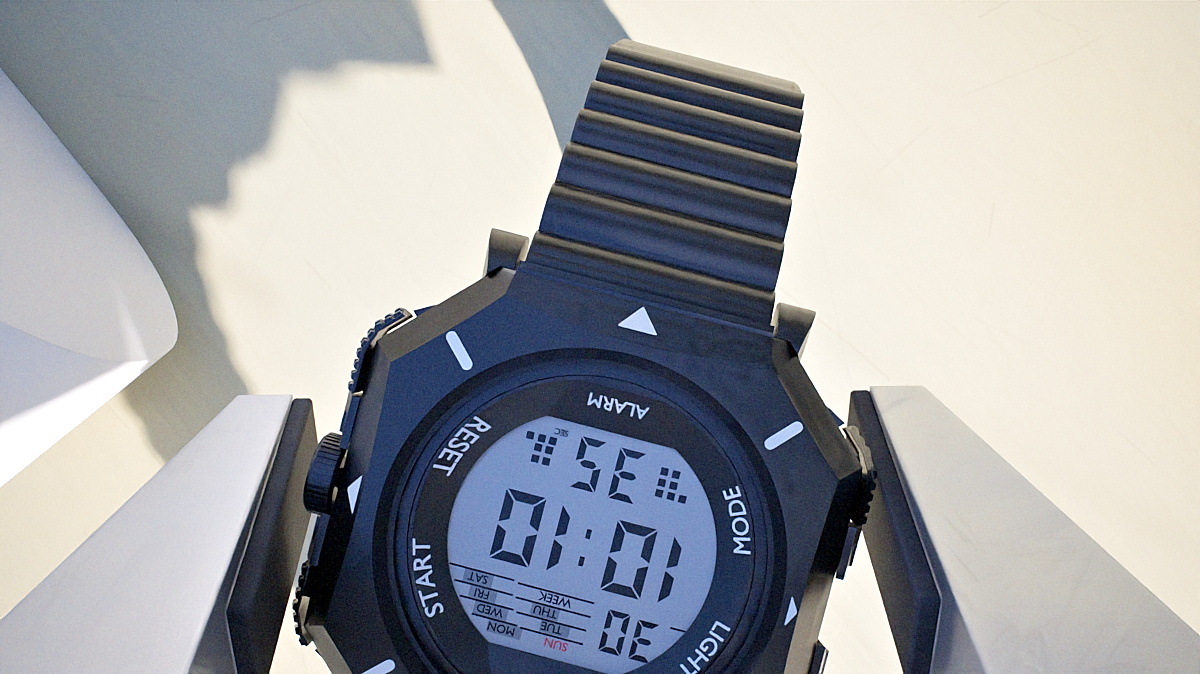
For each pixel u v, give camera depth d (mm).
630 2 223
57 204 202
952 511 120
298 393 227
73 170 221
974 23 222
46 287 176
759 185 141
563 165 136
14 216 184
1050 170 222
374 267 226
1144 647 104
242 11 226
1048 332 223
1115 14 221
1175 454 222
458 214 225
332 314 226
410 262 226
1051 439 223
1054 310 222
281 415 136
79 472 228
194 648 104
